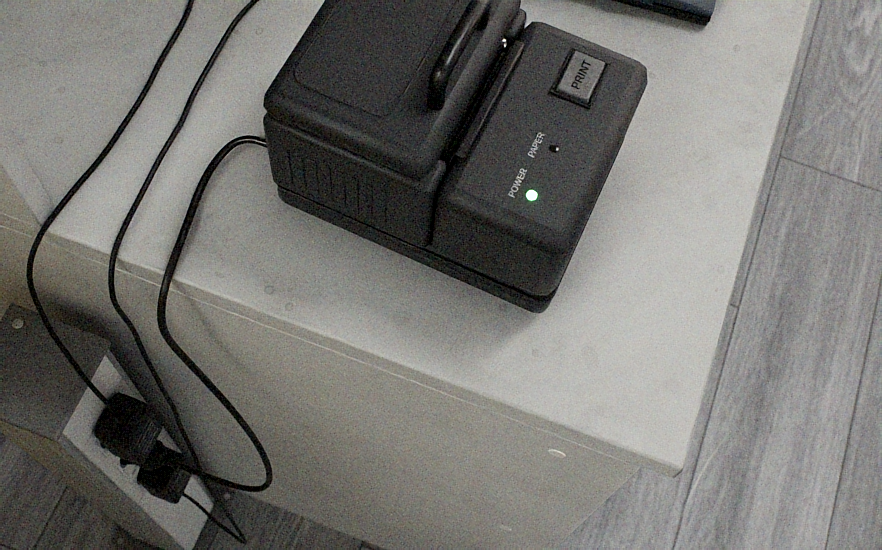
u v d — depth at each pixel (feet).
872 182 5.168
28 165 1.973
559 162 1.862
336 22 1.867
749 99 2.367
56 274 2.379
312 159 1.903
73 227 2.120
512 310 2.111
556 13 2.430
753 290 4.876
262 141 2.157
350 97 1.803
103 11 2.344
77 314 2.638
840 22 5.573
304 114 1.791
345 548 4.261
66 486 4.286
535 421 2.062
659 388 2.064
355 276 2.118
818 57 5.466
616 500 4.420
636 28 2.428
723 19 2.457
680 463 2.004
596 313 2.122
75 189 2.143
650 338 2.107
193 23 2.348
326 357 2.190
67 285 2.429
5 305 2.840
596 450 2.089
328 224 2.163
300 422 2.800
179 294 2.173
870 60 5.481
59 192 2.150
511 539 3.154
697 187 2.262
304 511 4.125
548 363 2.070
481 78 1.883
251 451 3.417
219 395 2.432
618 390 2.056
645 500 4.429
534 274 1.917
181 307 2.251
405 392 2.207
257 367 2.461
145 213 2.144
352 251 2.141
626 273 2.164
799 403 4.659
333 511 3.876
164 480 3.088
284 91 1.799
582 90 1.914
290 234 2.147
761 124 2.341
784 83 2.392
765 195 5.095
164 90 2.270
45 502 4.254
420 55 1.850
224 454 3.647
